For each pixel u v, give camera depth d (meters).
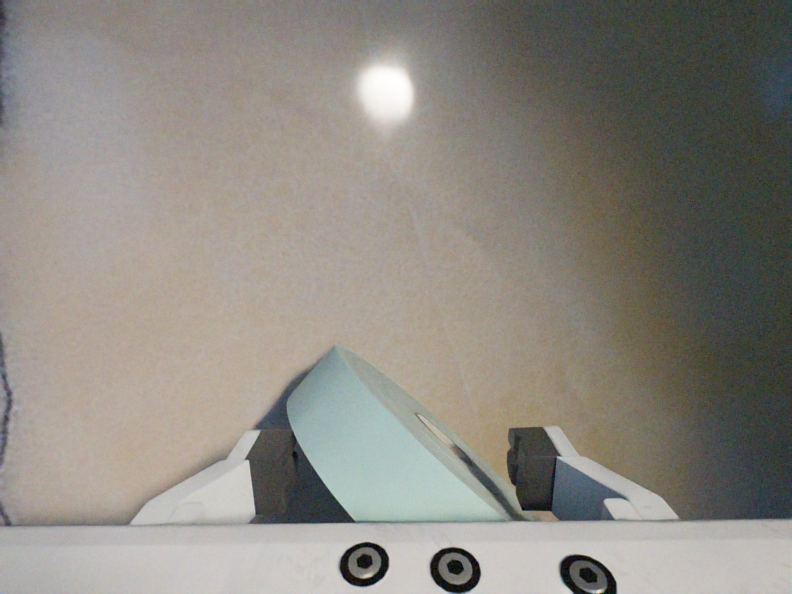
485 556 0.069
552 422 0.235
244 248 0.181
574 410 0.238
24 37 0.152
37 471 0.171
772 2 0.238
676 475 0.266
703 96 0.234
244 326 0.185
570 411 0.238
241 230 0.180
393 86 0.189
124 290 0.171
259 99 0.175
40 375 0.167
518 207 0.213
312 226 0.187
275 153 0.180
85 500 0.177
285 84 0.177
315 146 0.183
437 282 0.207
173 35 0.164
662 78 0.226
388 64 0.187
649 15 0.219
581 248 0.226
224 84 0.171
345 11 0.180
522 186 0.212
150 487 0.183
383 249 0.197
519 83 0.205
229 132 0.174
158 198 0.170
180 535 0.075
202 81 0.169
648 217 0.235
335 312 0.195
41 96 0.156
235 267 0.181
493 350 0.220
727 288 0.257
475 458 0.179
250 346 0.187
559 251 0.222
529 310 0.222
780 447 0.288
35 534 0.075
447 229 0.204
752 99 0.243
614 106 0.220
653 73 0.224
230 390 0.187
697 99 0.233
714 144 0.240
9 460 0.168
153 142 0.167
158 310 0.175
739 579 0.064
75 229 0.164
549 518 0.243
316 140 0.183
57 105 0.157
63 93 0.157
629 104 0.222
